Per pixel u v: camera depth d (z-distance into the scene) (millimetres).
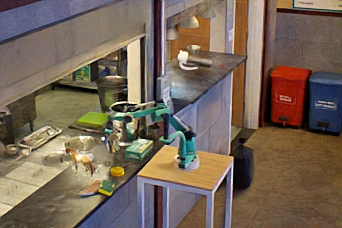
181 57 4870
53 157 4081
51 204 3172
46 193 3288
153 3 3923
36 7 2805
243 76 6548
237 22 6434
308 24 6671
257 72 6503
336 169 5707
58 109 7444
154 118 3093
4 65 2603
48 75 2935
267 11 6357
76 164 3491
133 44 3973
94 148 3838
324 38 6623
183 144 3269
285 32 6822
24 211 3110
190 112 4777
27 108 6557
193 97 4267
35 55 2794
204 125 5115
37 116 7234
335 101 6327
